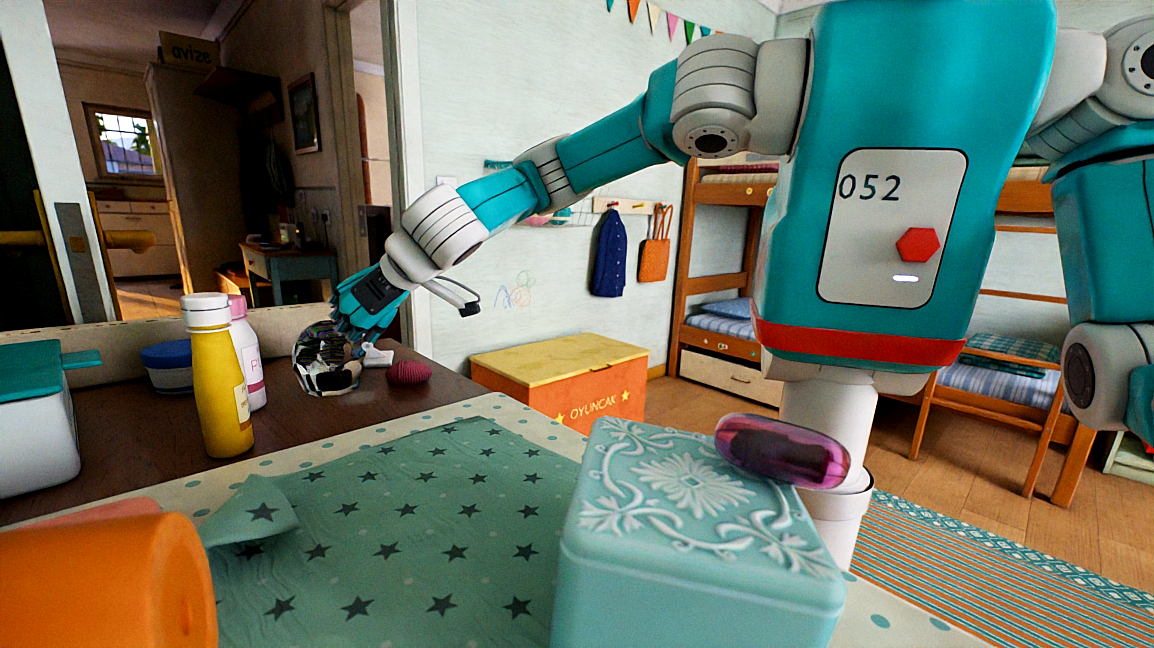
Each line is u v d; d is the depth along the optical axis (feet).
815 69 1.199
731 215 11.304
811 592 0.585
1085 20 7.511
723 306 10.269
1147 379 0.968
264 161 11.617
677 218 9.817
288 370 2.100
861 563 5.049
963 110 1.132
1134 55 1.077
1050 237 8.180
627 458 0.835
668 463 0.836
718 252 11.262
